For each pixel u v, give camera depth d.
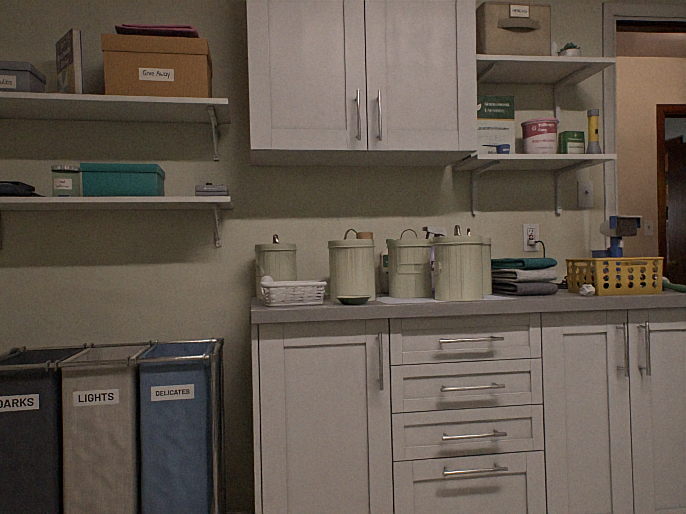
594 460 1.734
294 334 1.581
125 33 1.866
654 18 2.372
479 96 2.106
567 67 2.096
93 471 1.684
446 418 1.652
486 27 2.007
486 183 2.261
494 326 1.683
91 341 2.027
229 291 2.102
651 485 1.755
